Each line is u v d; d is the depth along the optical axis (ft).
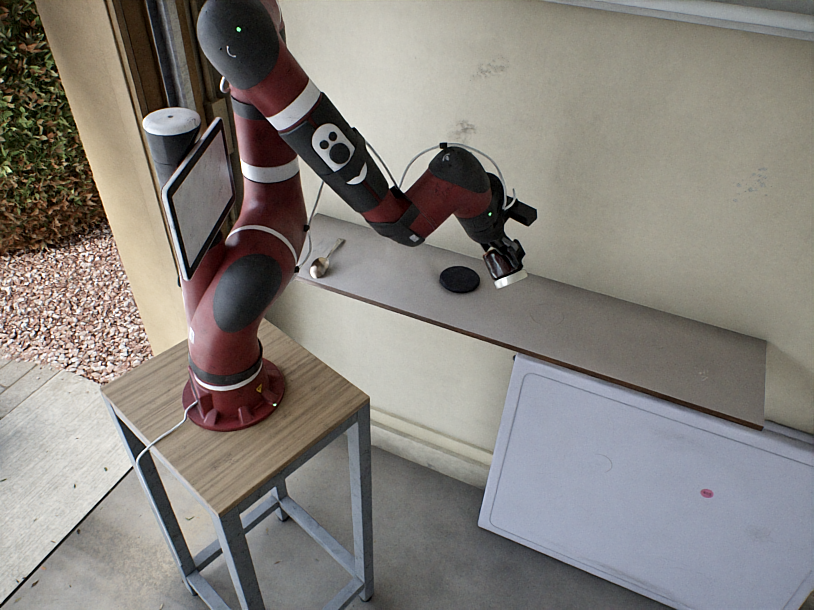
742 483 5.260
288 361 4.582
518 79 4.396
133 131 5.020
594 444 5.703
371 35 4.666
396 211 3.419
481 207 3.708
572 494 6.096
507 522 6.658
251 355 3.940
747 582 5.725
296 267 3.790
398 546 6.730
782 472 5.059
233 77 2.848
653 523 5.852
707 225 4.441
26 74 8.536
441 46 4.490
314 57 4.981
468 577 6.492
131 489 7.164
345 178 3.198
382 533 6.839
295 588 6.354
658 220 4.573
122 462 7.436
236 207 6.398
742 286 4.600
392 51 4.671
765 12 3.350
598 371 4.470
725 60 3.793
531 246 5.170
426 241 5.609
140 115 4.912
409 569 6.539
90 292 9.776
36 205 9.909
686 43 3.827
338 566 6.542
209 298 3.552
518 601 6.318
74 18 4.622
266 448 3.993
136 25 4.613
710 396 4.318
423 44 4.537
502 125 4.649
